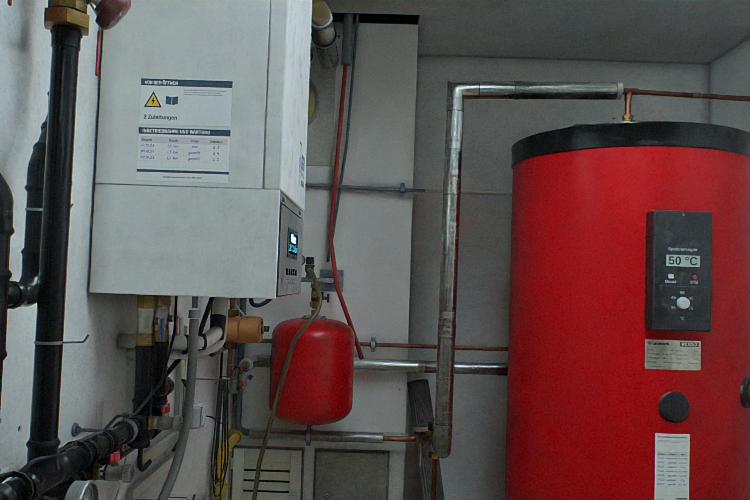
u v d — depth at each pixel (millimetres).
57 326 933
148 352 1469
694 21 2824
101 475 1274
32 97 1175
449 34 3070
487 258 3316
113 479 1275
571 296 2128
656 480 1999
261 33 1438
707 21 2822
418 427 2940
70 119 948
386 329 2904
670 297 1974
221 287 1414
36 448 914
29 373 1197
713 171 2060
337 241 2923
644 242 2039
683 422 2007
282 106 1431
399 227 2924
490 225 3324
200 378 2301
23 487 856
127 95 1434
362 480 2855
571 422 2104
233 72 1435
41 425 919
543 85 2424
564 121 3344
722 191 2070
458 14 2838
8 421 1134
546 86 2423
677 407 1997
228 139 1428
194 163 1426
